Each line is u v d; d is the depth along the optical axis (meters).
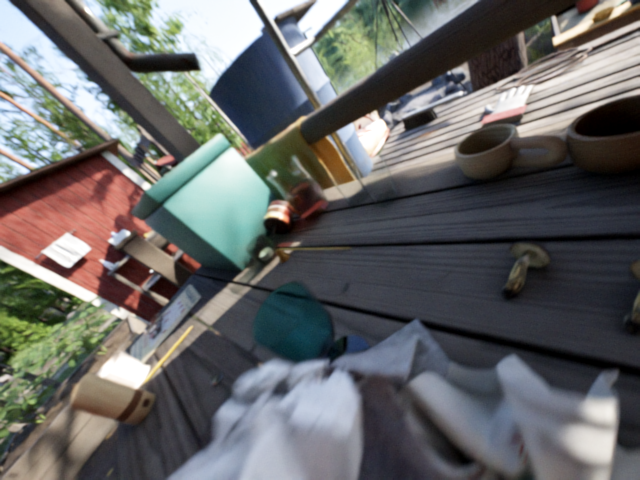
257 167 0.968
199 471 0.077
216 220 0.670
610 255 0.223
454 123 1.009
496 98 0.941
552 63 0.859
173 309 0.838
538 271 0.250
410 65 0.472
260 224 0.771
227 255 0.686
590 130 0.295
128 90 1.027
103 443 1.861
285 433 0.096
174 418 0.431
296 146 0.780
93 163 2.869
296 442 0.092
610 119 0.284
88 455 1.835
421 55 0.454
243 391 0.117
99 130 8.810
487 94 1.008
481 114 0.924
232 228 0.702
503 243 0.304
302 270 0.524
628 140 0.235
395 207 0.482
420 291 0.315
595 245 0.236
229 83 1.020
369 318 0.333
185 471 0.088
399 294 0.331
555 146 0.291
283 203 0.705
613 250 0.225
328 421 0.093
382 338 0.301
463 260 0.310
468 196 0.384
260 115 1.089
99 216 2.879
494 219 0.325
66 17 0.904
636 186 0.251
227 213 0.694
